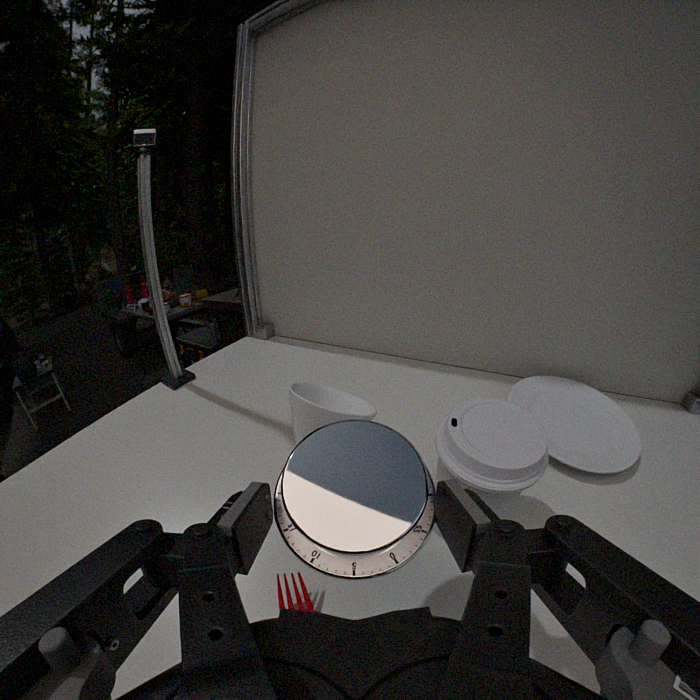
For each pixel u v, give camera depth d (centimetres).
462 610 12.7
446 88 30.2
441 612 12.9
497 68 24.4
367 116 38.3
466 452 14.6
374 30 27.8
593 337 36.3
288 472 8.8
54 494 16.7
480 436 15.9
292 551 8.5
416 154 38.5
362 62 32.6
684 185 16.7
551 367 42.4
